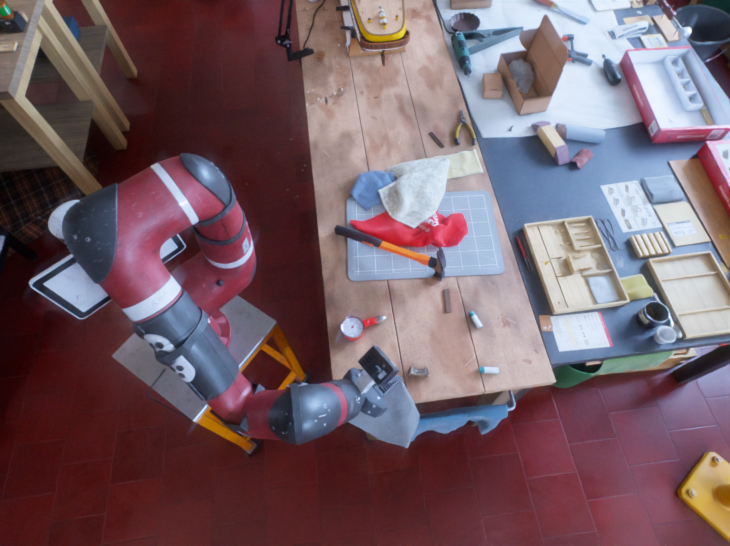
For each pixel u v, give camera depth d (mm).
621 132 1582
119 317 2141
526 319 1249
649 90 1666
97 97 2480
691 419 1869
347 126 1602
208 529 1727
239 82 2870
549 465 1800
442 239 1361
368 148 1552
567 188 1477
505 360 1197
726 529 1663
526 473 1788
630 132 1581
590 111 1631
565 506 1733
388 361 879
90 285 918
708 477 1739
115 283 672
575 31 1835
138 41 3075
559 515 1720
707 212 1415
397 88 1684
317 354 2033
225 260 945
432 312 1266
